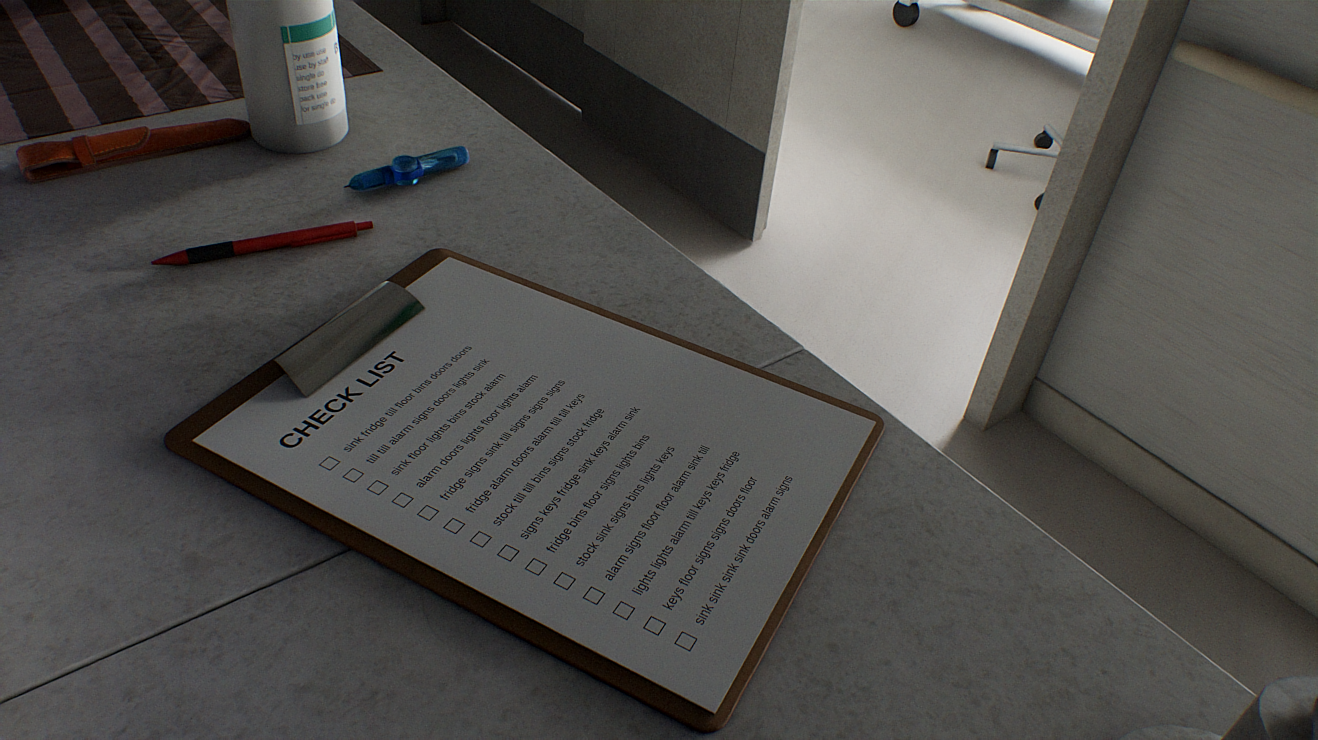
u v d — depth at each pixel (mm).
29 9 928
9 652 391
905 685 414
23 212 648
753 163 2578
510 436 509
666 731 388
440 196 707
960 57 4019
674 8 2631
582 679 404
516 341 572
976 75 3871
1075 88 3852
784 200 2923
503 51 3581
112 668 390
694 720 390
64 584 419
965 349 2398
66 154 687
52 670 387
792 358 588
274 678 393
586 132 3181
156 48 876
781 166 3099
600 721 390
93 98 788
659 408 536
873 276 2628
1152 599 1815
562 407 530
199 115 780
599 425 521
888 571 463
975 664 425
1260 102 1607
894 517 491
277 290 601
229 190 691
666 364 566
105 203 665
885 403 2209
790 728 394
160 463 480
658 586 440
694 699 396
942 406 2217
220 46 891
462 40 3730
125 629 404
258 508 462
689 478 495
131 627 405
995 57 4055
